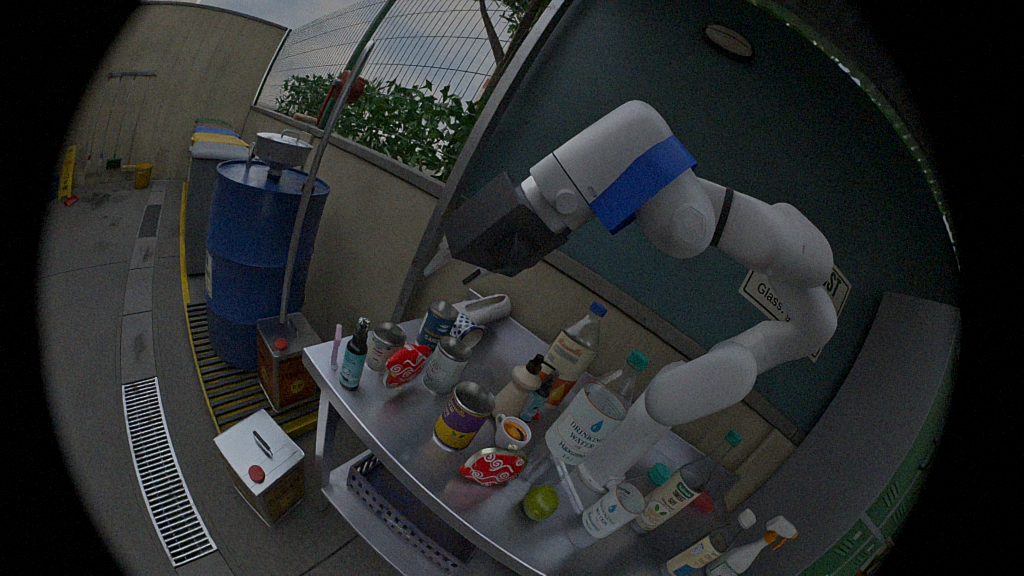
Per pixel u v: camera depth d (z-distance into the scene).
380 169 1.184
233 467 0.491
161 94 0.952
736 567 0.274
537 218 0.254
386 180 1.171
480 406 0.504
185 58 0.948
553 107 0.818
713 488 0.652
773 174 0.534
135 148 0.986
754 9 0.352
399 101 1.695
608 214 0.228
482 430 0.549
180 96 1.263
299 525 0.676
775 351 0.319
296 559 0.548
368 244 1.259
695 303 0.710
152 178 1.488
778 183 0.531
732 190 0.253
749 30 0.413
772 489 0.508
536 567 0.310
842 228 0.418
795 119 0.440
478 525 0.352
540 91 0.826
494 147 0.929
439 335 0.682
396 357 0.464
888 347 0.237
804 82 0.364
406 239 1.147
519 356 0.905
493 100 0.818
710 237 0.212
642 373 0.801
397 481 0.874
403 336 0.580
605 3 0.644
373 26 1.244
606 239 0.810
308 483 0.857
